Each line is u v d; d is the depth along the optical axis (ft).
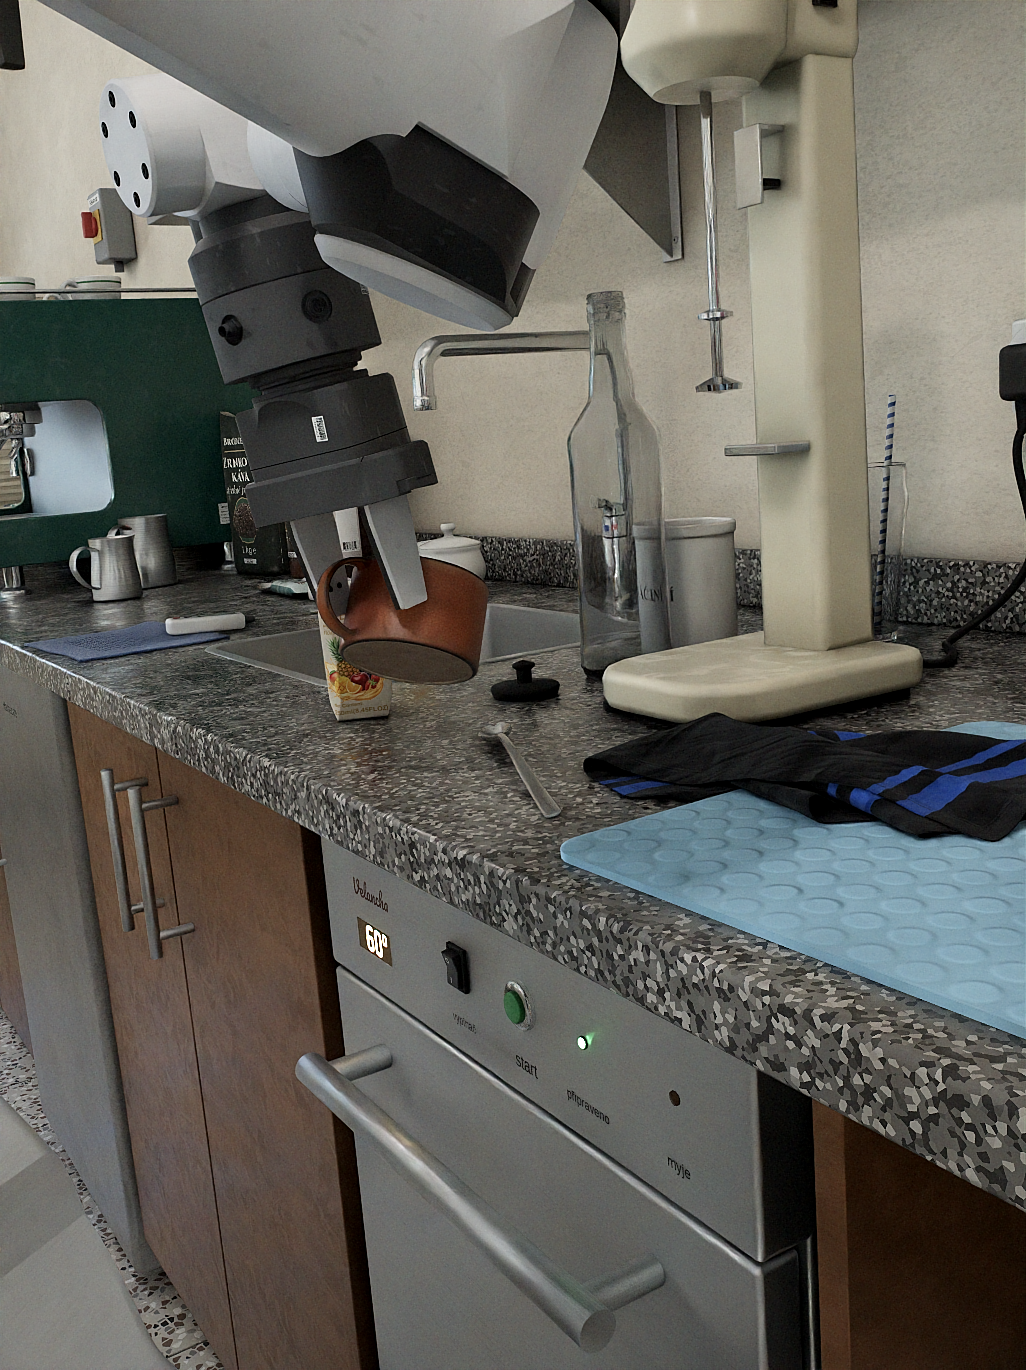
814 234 2.804
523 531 5.737
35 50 10.901
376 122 1.261
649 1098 2.088
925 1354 1.943
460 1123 2.709
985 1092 1.262
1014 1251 2.033
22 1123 1.732
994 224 3.499
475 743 2.832
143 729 3.611
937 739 2.352
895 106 3.705
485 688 3.433
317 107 1.239
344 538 6.196
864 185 3.844
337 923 3.108
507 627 4.974
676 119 4.477
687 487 4.750
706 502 4.675
